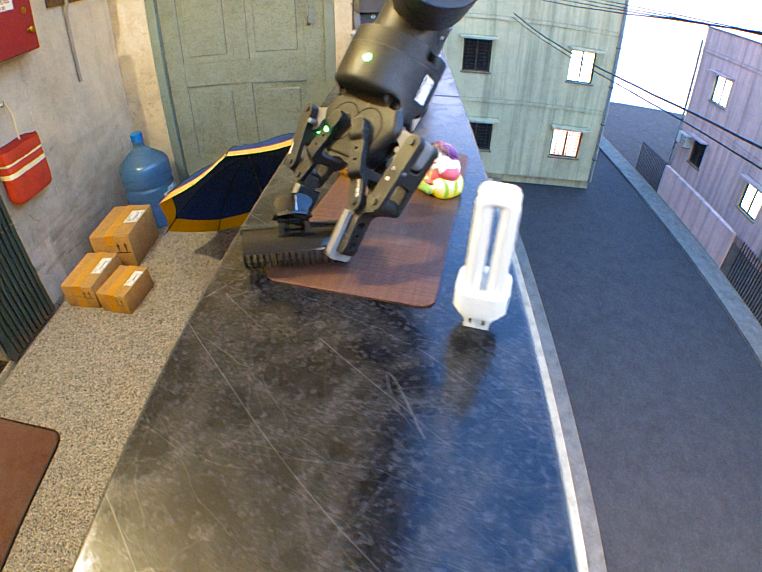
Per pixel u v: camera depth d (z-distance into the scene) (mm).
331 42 1857
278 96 2064
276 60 1944
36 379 1329
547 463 220
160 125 2144
